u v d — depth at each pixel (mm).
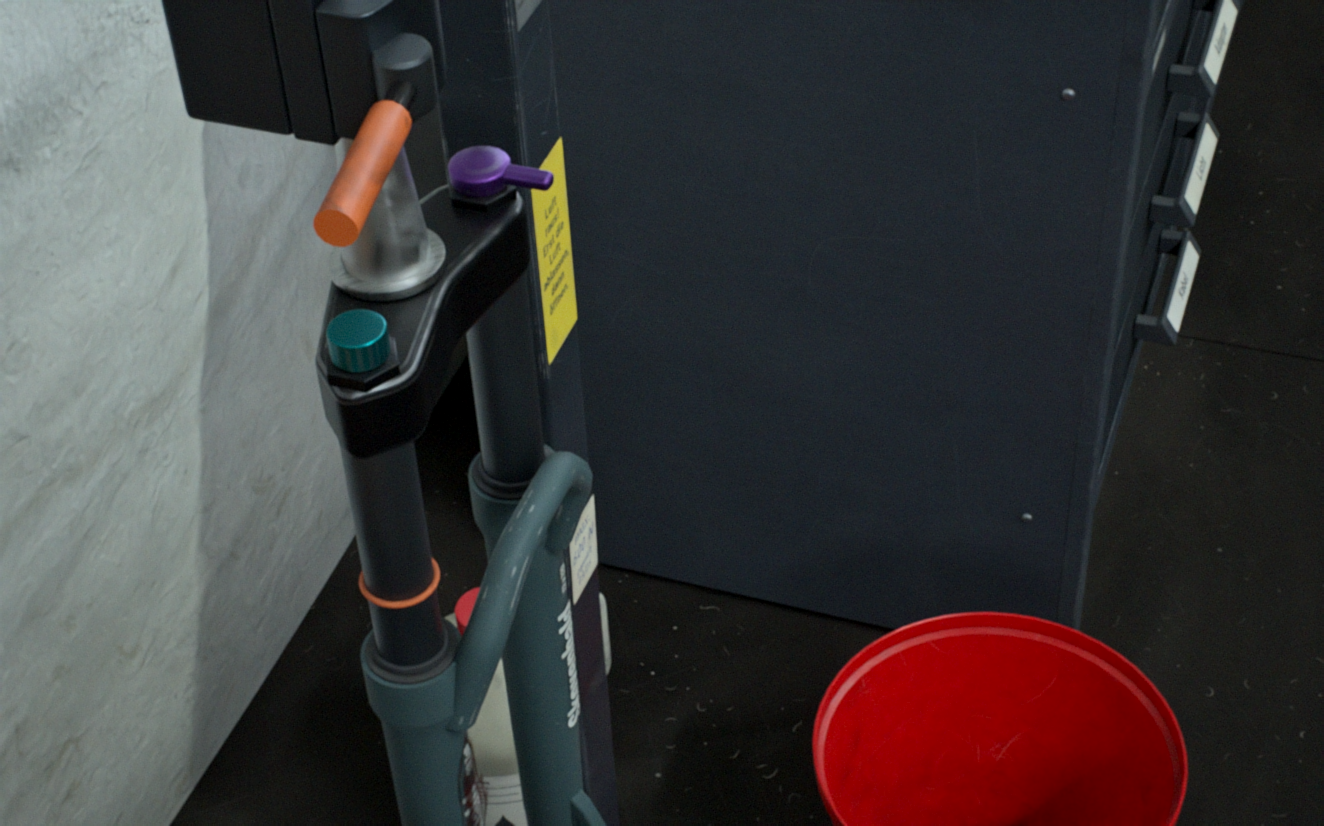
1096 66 1657
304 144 2020
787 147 1806
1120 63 1648
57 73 1604
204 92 890
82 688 1816
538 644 1182
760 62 1761
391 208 928
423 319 938
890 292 1868
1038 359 1859
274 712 2117
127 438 1797
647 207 1900
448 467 2370
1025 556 2014
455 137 1166
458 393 2462
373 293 944
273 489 2084
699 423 2049
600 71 1823
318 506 2194
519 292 1034
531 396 1078
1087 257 1773
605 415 2086
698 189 1868
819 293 1896
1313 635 2127
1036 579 2028
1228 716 2056
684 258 1924
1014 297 1825
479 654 1013
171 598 1932
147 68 1733
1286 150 2738
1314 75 2861
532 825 1298
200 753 2050
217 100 890
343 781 2048
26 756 1751
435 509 2321
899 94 1734
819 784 1709
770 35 1741
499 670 2143
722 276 1922
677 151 1849
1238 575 2192
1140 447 2341
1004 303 1833
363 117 868
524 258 1012
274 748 2082
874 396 1951
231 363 1965
